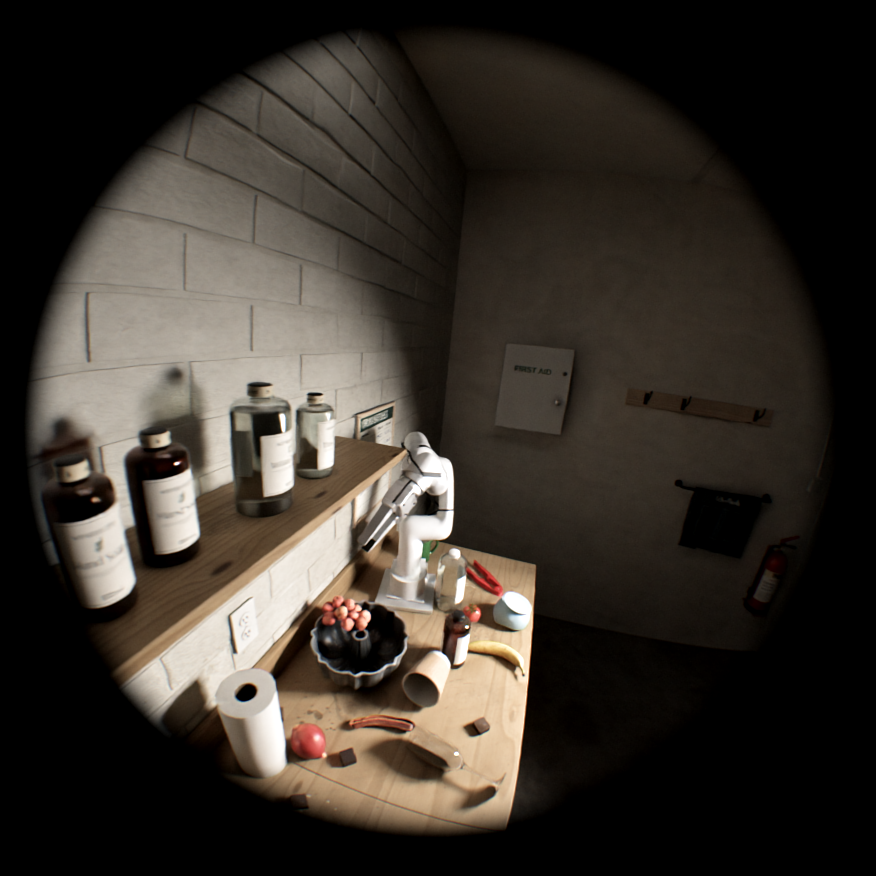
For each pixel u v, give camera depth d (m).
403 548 1.157
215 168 0.505
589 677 1.861
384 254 1.136
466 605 1.199
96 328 0.392
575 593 2.243
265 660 0.808
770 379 1.664
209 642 0.649
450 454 2.284
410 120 1.124
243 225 0.588
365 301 1.062
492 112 1.308
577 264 1.835
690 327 1.738
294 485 0.680
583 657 2.003
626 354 1.863
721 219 1.572
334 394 0.989
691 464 1.878
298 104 0.632
